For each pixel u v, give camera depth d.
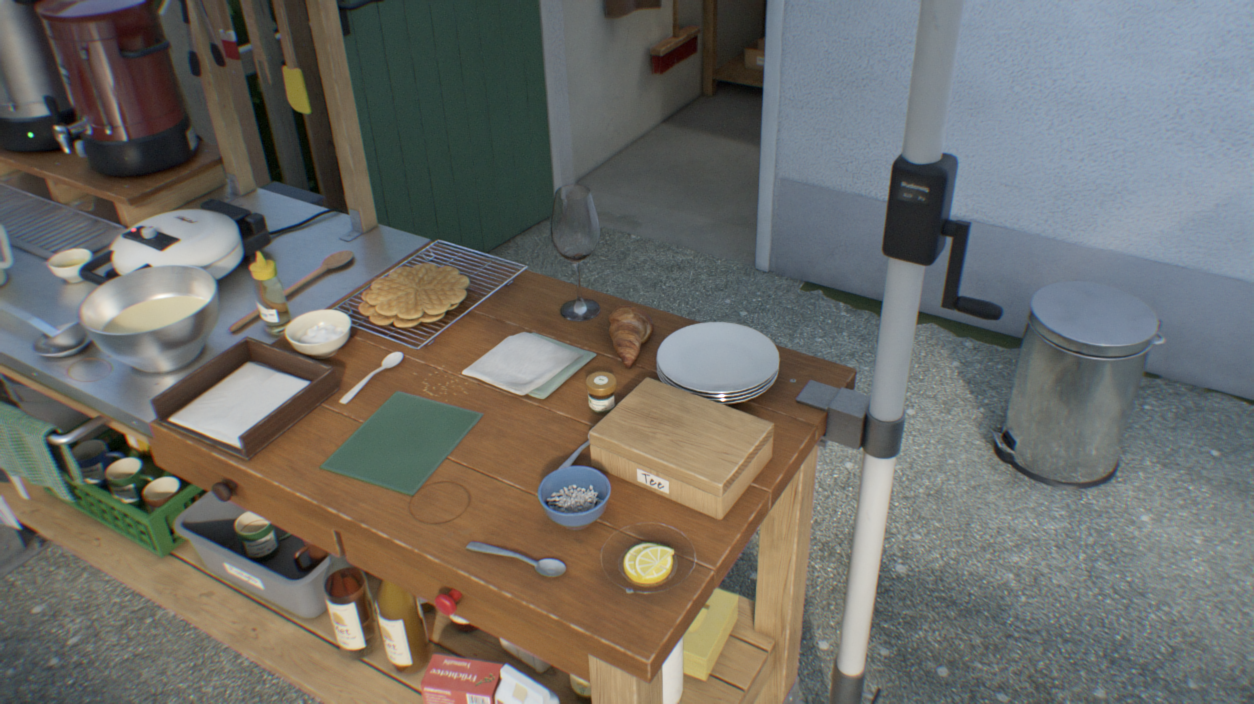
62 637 2.327
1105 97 2.734
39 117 2.152
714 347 1.633
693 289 3.505
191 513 2.040
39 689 2.211
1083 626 2.273
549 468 1.440
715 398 1.524
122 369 1.669
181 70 2.809
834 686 1.839
